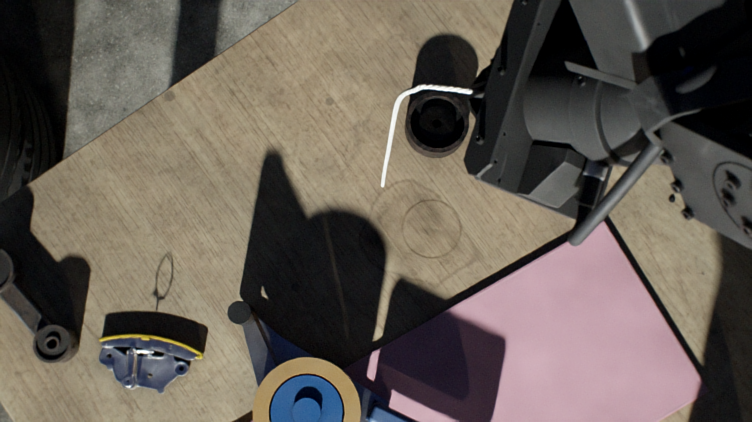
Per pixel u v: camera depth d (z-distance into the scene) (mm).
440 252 938
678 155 344
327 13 982
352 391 855
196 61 1806
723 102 327
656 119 324
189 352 908
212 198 945
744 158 303
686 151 337
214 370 915
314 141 957
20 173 1572
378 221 943
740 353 923
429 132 939
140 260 933
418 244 939
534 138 448
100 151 953
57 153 1770
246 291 929
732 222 339
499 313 923
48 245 935
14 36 1811
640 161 378
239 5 1827
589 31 362
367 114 963
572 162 431
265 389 854
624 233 943
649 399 909
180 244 937
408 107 965
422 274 934
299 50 975
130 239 937
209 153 954
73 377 912
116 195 945
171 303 926
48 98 1789
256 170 951
